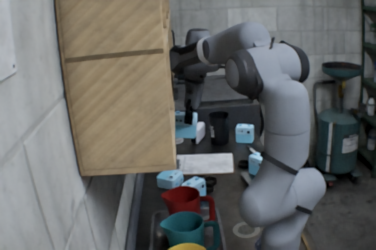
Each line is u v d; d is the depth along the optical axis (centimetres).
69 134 71.0
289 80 83.1
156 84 69.8
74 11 64.3
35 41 54.5
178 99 264.0
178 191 135.8
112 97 70.1
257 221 85.7
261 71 83.1
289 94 79.9
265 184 86.3
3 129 41.8
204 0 310.8
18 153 45.9
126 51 67.4
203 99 247.1
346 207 288.0
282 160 84.1
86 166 74.5
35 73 54.4
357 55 333.0
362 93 345.1
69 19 64.8
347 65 317.9
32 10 52.9
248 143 209.3
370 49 331.5
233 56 85.0
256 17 317.7
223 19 317.1
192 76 133.4
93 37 66.2
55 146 62.0
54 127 62.3
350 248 237.6
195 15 314.8
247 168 181.1
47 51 60.4
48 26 61.0
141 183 166.2
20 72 48.3
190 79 135.6
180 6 311.5
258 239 125.0
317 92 343.3
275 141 83.7
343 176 337.6
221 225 132.7
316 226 269.8
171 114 104.8
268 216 85.6
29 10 51.6
